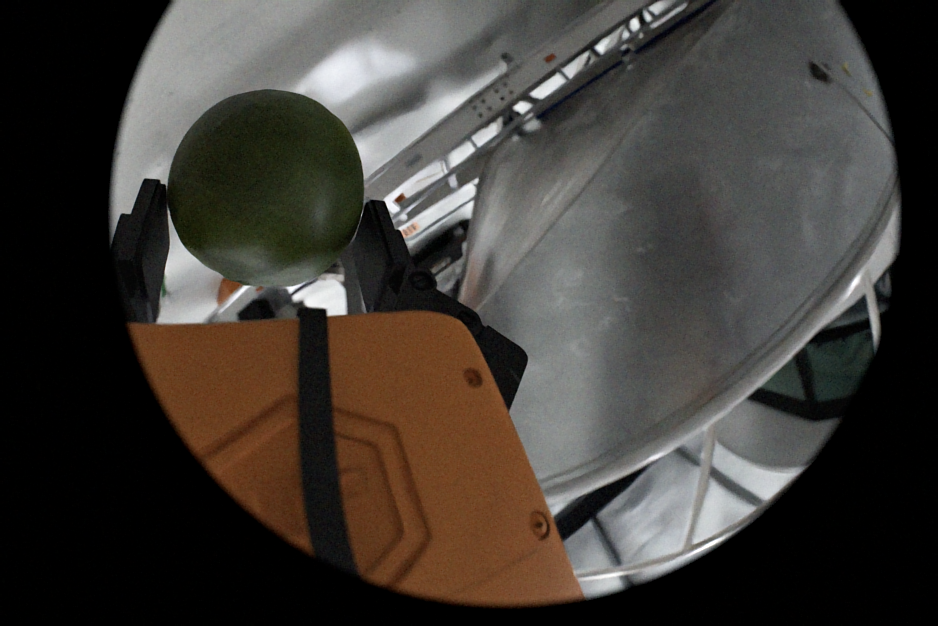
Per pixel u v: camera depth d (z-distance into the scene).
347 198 0.121
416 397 0.073
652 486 4.558
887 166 1.064
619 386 1.192
